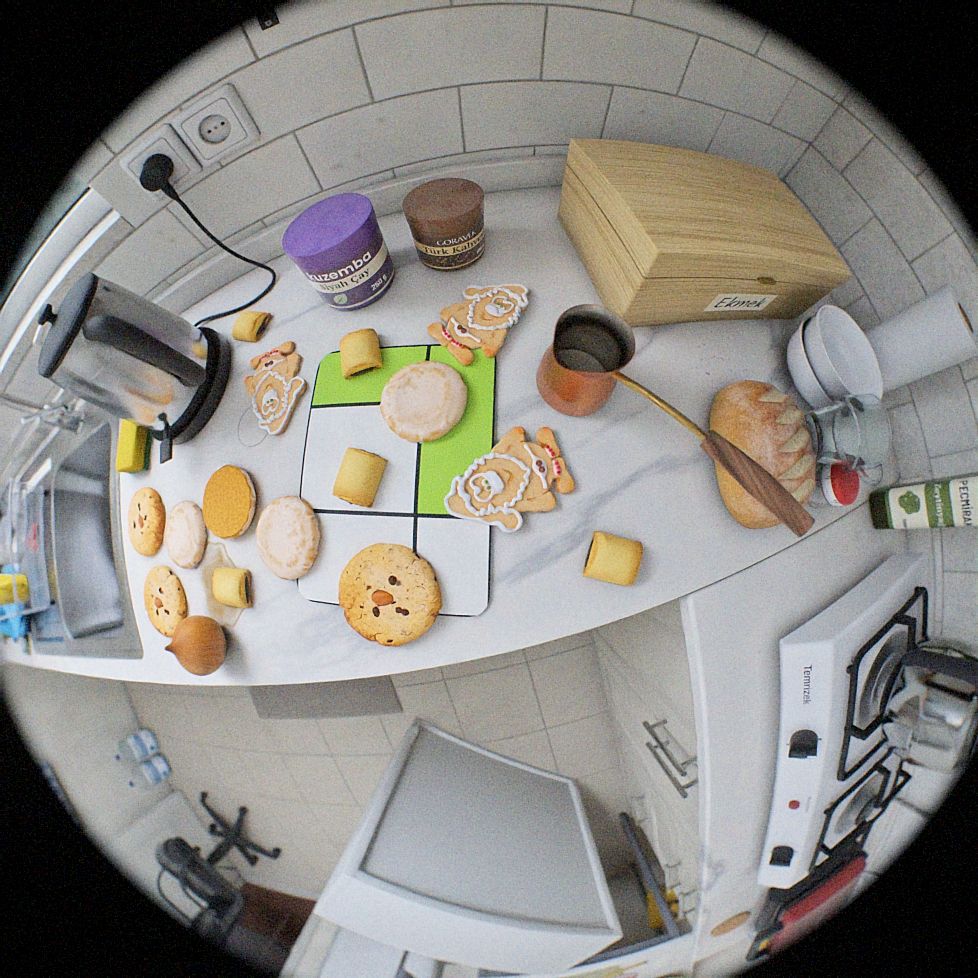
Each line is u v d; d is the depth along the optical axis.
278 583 0.300
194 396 0.287
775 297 0.279
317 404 0.317
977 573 0.166
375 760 1.088
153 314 0.203
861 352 0.256
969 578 0.180
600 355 0.312
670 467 0.314
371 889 0.355
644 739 0.645
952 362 0.146
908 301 0.213
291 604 0.298
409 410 0.301
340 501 0.306
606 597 0.300
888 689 0.187
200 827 0.917
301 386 0.314
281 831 1.002
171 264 0.267
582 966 0.323
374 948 0.565
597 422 0.319
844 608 0.256
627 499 0.311
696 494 0.311
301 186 0.269
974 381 0.145
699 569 0.303
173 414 0.273
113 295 0.148
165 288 0.296
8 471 0.278
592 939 0.326
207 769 1.035
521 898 0.445
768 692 0.285
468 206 0.257
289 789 1.049
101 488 0.448
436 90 0.195
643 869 0.696
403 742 0.955
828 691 0.215
